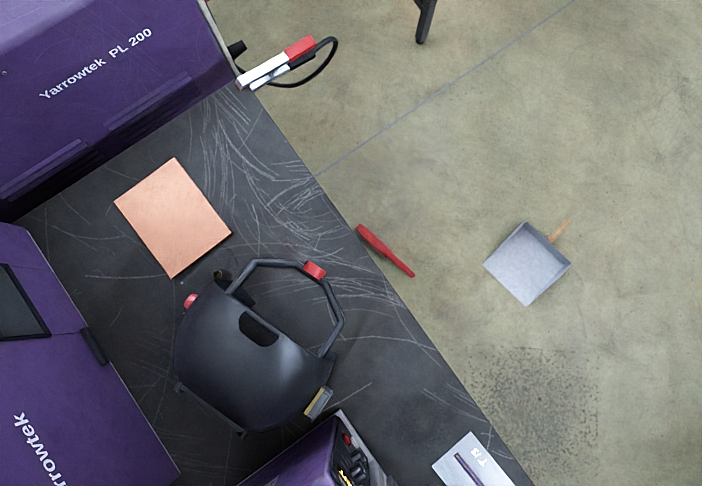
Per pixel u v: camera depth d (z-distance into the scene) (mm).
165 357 895
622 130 1838
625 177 1812
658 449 1677
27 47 758
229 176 945
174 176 933
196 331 614
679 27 1902
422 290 1740
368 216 1774
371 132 1819
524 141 1825
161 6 851
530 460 1664
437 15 1891
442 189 1793
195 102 1169
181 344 630
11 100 827
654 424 1689
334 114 1826
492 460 878
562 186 1803
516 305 1738
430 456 879
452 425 887
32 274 816
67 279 911
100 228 926
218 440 876
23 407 608
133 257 920
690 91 1865
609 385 1705
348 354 902
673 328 1737
